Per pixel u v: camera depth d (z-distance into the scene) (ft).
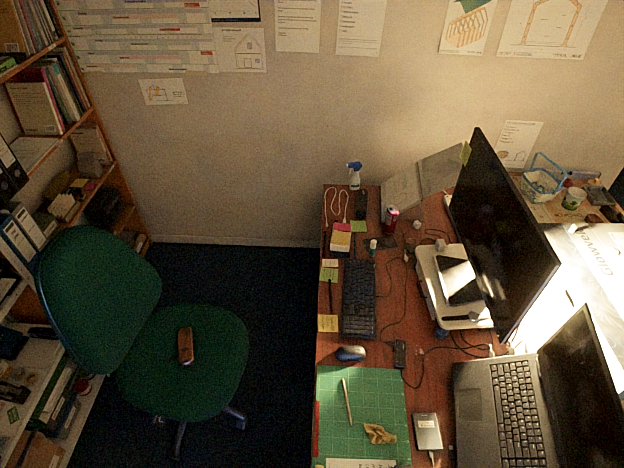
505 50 5.712
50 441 5.384
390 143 7.019
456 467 3.529
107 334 4.486
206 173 7.733
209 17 5.627
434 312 4.544
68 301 3.951
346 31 5.671
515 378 3.750
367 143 7.046
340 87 6.314
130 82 6.422
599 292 4.600
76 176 7.074
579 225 5.461
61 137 5.858
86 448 5.954
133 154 7.485
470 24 5.499
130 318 4.907
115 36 5.872
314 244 9.008
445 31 5.584
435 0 5.316
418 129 6.784
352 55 5.933
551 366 3.459
